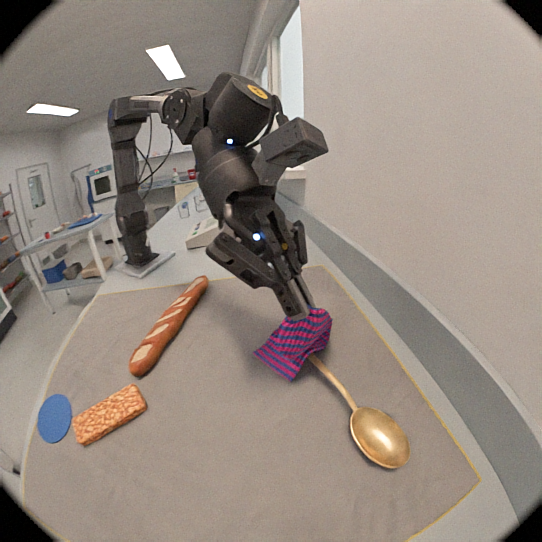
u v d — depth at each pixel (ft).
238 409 0.679
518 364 0.339
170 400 0.682
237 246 0.519
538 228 0.277
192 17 2.750
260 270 0.542
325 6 0.754
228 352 0.926
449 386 0.605
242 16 3.192
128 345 0.909
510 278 0.406
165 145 10.527
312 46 1.218
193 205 3.949
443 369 0.652
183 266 1.678
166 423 0.590
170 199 12.284
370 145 1.028
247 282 0.587
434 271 0.770
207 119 0.616
